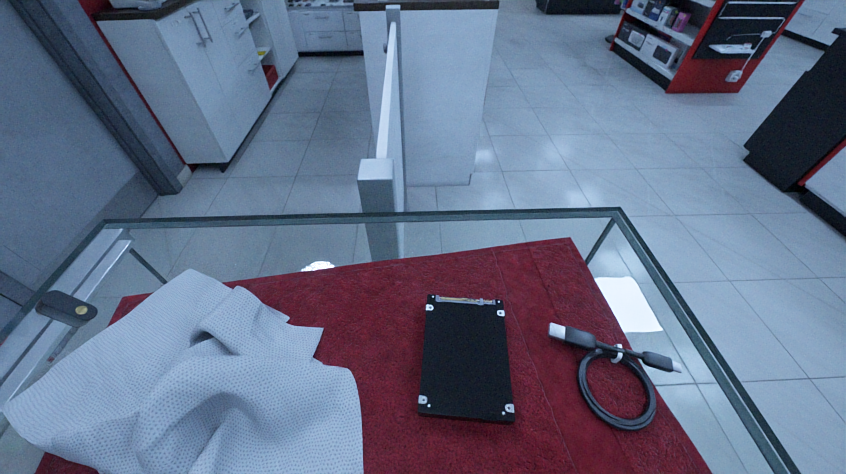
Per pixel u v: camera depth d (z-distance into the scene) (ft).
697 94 9.360
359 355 0.869
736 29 8.117
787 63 11.132
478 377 0.783
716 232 5.523
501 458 0.706
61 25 4.207
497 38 13.114
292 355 0.838
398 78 4.009
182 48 5.334
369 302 0.982
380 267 1.074
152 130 5.751
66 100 4.594
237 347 0.790
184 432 0.651
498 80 10.116
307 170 6.875
